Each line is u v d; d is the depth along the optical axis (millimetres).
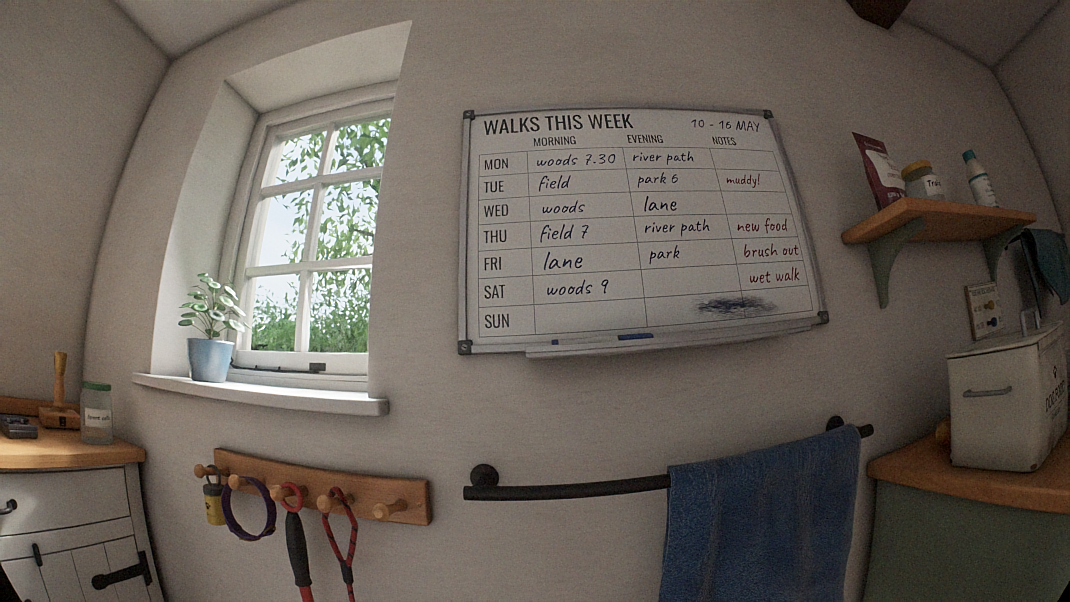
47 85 326
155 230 614
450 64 668
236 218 818
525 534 452
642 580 424
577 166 581
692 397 494
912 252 532
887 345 491
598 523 452
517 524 456
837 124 613
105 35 482
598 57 659
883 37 712
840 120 616
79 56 410
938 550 237
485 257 547
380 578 432
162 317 578
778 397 485
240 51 760
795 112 619
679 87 635
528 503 464
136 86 680
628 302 522
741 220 548
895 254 472
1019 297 481
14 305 304
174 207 626
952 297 502
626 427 487
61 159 442
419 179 599
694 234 545
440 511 463
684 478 380
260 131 895
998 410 218
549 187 573
